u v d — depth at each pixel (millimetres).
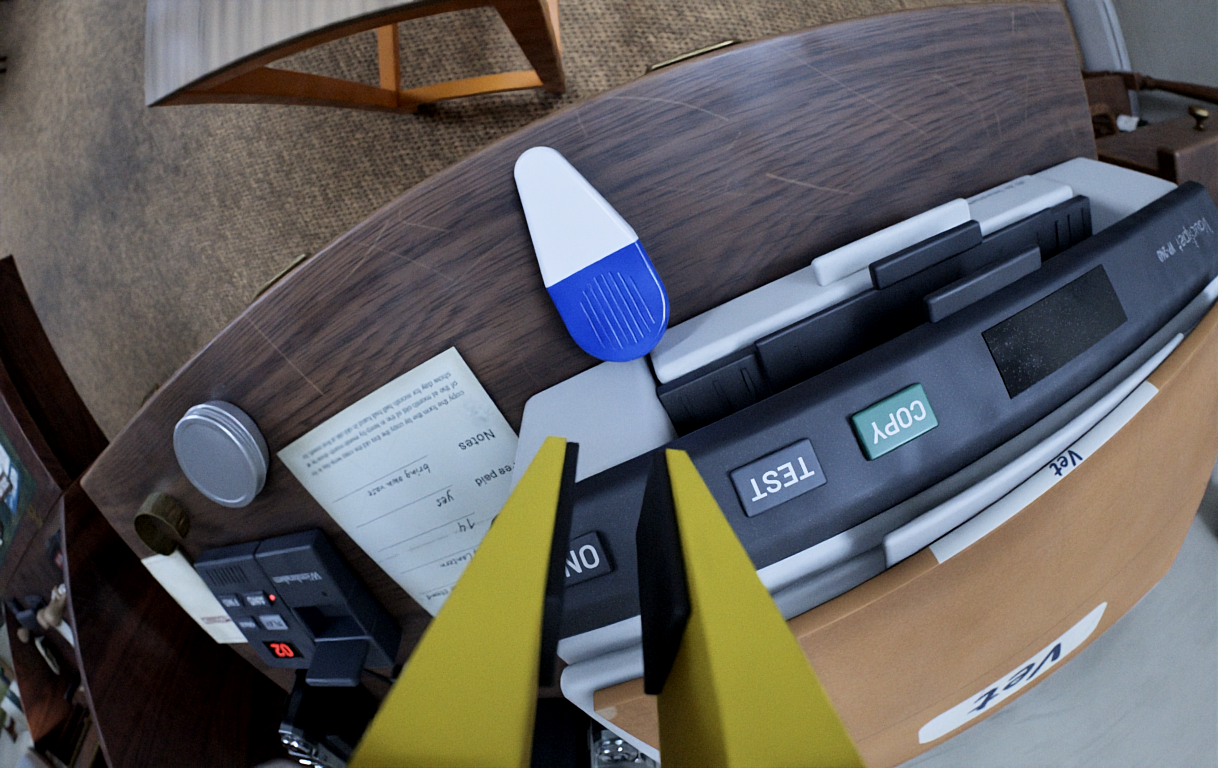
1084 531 121
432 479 287
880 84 188
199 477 250
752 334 200
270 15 201
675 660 51
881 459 136
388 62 646
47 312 861
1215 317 83
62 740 387
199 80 216
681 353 209
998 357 128
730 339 202
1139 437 102
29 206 679
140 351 979
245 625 315
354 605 309
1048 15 149
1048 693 270
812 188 217
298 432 268
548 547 51
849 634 127
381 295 233
